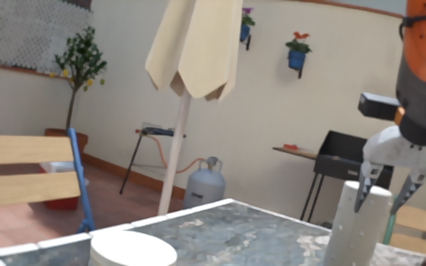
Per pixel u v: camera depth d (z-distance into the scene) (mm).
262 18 3326
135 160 3971
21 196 824
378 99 454
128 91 4048
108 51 4224
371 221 501
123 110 4073
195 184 2795
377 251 707
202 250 559
